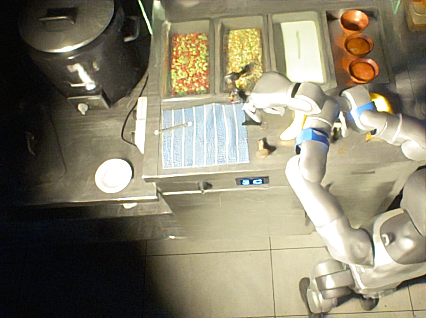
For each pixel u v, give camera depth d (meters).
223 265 1.989
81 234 1.923
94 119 1.486
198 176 1.209
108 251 2.058
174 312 1.920
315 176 0.841
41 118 1.491
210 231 1.743
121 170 1.391
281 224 1.688
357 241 0.842
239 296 1.927
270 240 2.021
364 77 1.294
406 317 1.839
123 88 1.450
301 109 0.889
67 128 1.479
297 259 1.975
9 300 1.997
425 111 1.221
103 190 1.356
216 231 1.746
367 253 0.847
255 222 1.652
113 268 2.022
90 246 2.075
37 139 1.457
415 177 0.724
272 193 1.373
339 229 0.842
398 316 1.843
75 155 1.433
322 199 0.840
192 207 1.469
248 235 1.817
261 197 1.403
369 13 1.421
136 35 1.335
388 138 0.918
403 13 1.372
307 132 0.855
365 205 1.566
